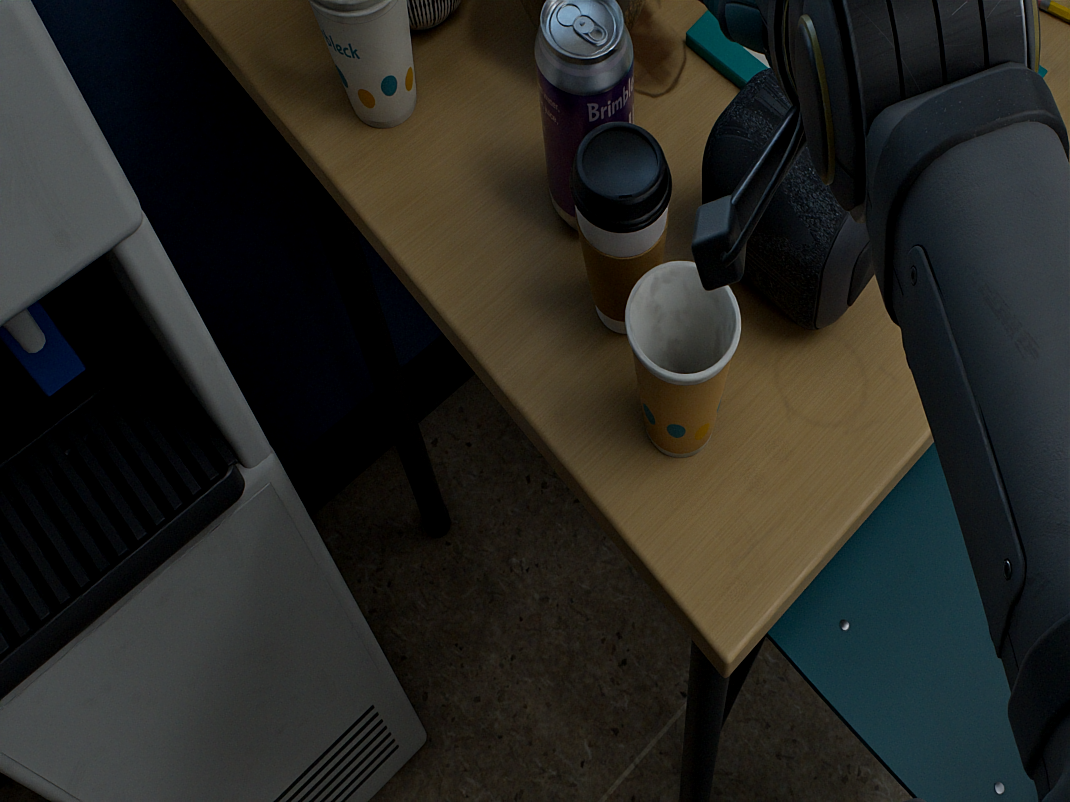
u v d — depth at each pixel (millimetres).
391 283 1279
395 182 684
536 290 665
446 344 1433
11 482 721
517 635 1380
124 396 733
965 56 261
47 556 714
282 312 1166
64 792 804
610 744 1339
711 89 741
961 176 236
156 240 591
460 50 731
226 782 979
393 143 696
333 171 683
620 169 567
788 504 627
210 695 877
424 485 1313
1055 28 797
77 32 823
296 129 692
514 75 728
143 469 744
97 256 562
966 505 241
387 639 1361
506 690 1352
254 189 1041
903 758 876
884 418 655
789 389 656
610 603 1409
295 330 1198
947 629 933
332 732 1088
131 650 766
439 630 1372
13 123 488
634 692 1367
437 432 1477
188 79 918
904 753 878
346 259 979
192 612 795
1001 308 224
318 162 686
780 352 666
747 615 598
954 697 907
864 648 913
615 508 614
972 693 911
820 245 592
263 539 811
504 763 1317
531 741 1331
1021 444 215
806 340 671
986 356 224
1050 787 214
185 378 703
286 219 1094
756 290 681
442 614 1380
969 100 240
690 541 611
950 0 257
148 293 605
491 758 1318
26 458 709
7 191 504
